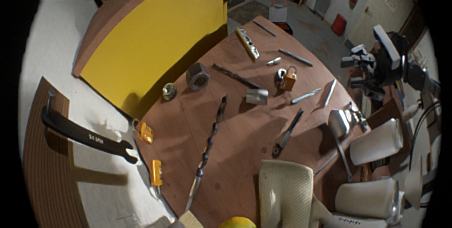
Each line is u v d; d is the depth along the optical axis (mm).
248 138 250
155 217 154
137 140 250
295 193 188
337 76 1416
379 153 121
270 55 322
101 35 115
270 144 245
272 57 319
